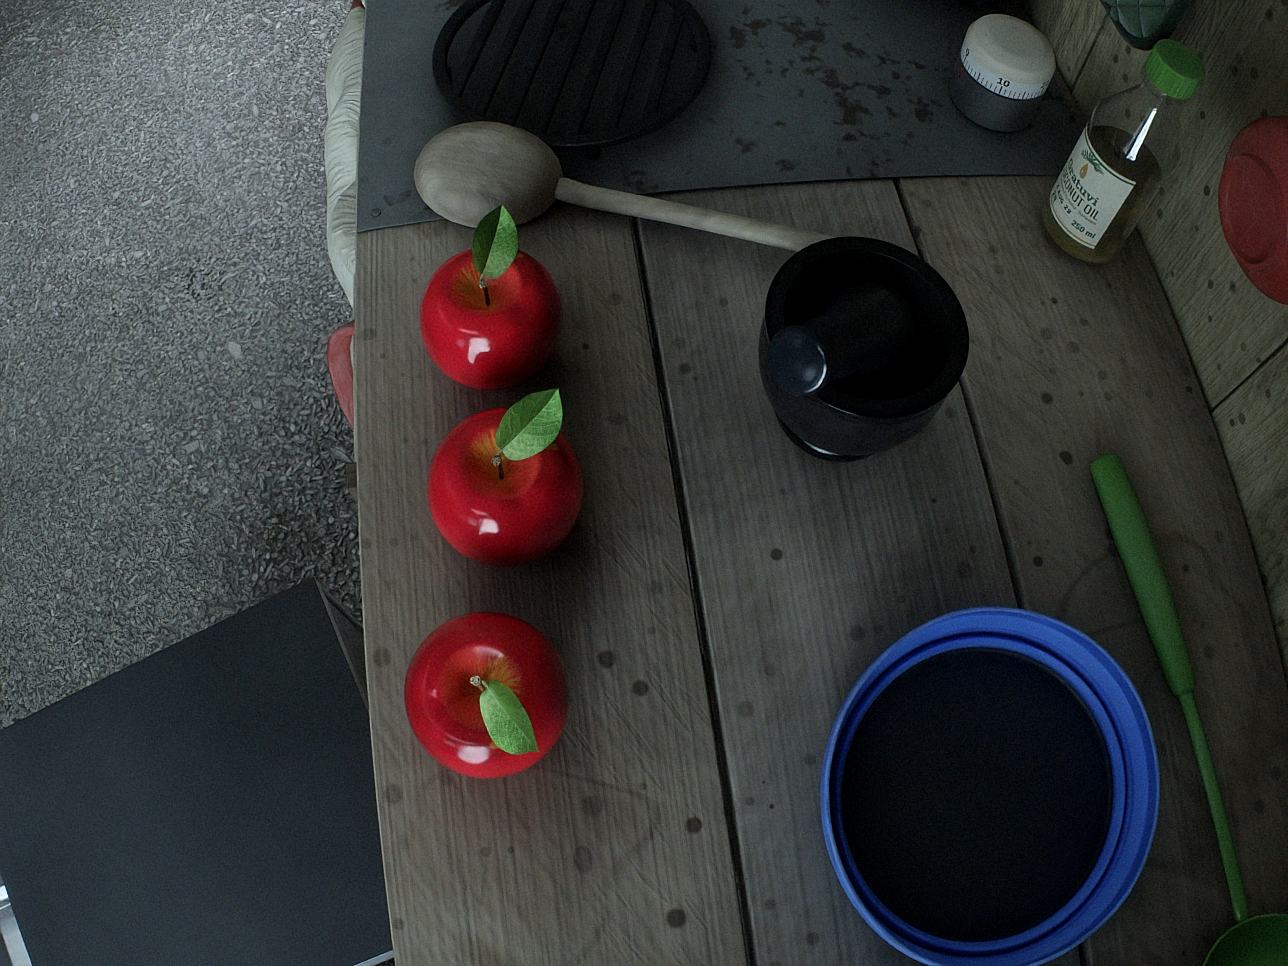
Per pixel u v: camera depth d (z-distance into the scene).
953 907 0.435
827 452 0.510
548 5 0.647
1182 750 0.462
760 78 0.619
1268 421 0.481
